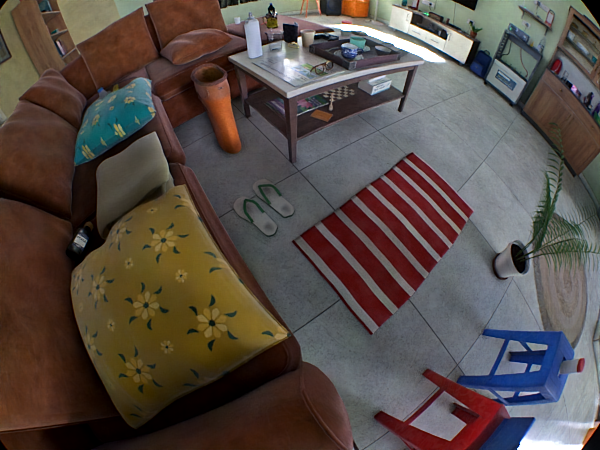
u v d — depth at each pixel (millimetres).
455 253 897
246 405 287
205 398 348
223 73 800
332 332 784
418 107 1400
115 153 667
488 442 199
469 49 1692
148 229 344
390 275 869
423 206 1010
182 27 1017
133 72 1088
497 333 618
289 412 232
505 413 234
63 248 401
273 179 1099
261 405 261
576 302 623
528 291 759
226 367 287
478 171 1125
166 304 297
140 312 278
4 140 237
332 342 767
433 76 1709
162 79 940
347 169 1117
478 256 881
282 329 347
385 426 524
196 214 442
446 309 788
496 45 1456
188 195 472
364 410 632
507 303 754
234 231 980
